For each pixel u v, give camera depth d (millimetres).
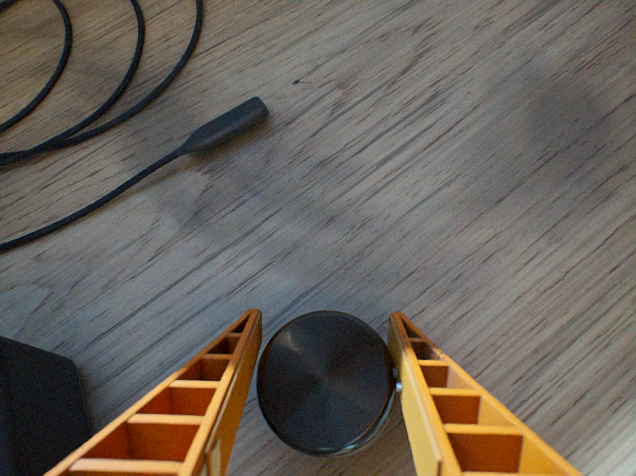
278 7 269
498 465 104
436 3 255
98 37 279
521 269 186
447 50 239
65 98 260
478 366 173
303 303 192
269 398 150
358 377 149
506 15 244
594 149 205
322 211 209
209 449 97
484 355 174
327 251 200
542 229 192
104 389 187
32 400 152
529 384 168
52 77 263
